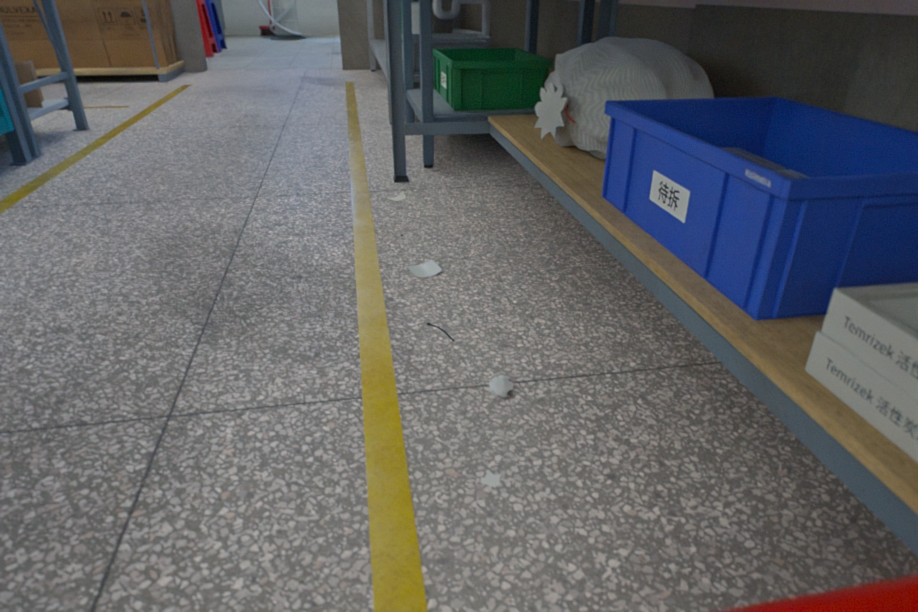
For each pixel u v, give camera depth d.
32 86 2.104
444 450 0.782
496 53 2.363
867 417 0.549
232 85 3.598
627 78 1.232
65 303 1.135
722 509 0.696
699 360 0.974
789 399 0.607
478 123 1.842
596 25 2.080
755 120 1.115
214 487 0.722
